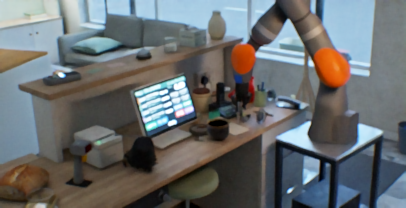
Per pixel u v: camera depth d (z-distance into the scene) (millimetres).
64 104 2552
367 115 4497
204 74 3239
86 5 6955
